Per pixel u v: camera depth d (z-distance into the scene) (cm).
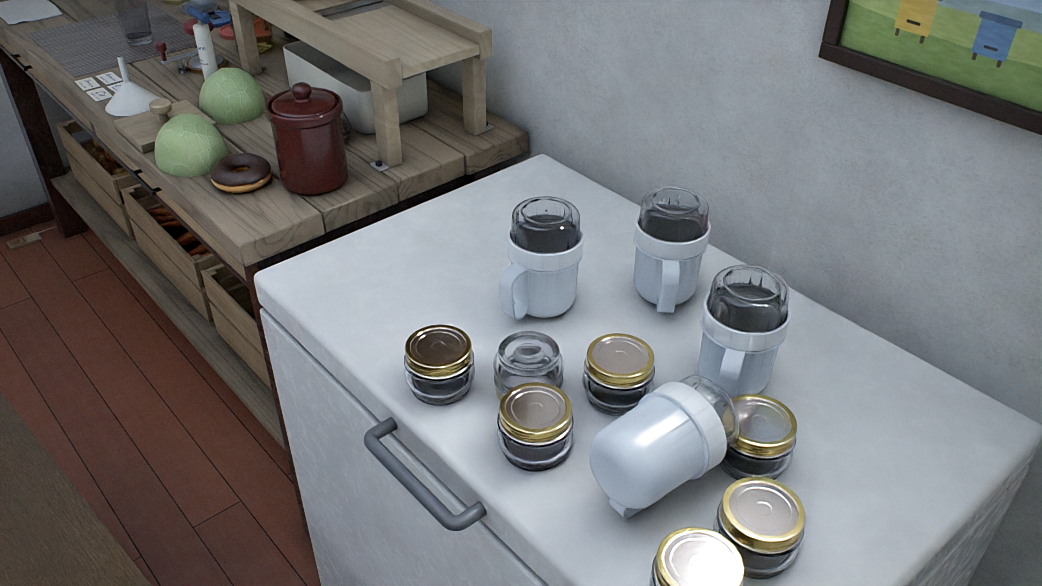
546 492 99.5
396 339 120.5
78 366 244.8
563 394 102.2
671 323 123.7
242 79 174.4
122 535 199.7
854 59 111.6
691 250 118.8
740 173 137.2
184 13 222.6
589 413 109.5
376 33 161.6
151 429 225.9
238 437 223.9
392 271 133.2
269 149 165.8
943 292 118.5
